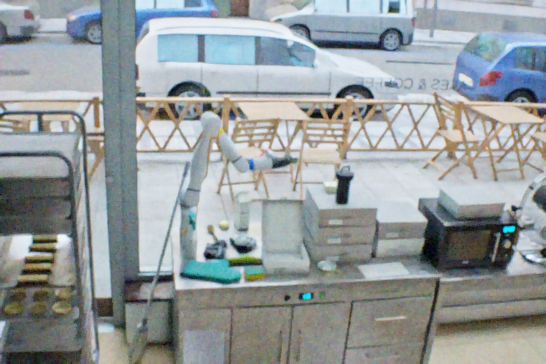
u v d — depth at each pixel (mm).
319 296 3199
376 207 3253
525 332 4291
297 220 3386
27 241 3159
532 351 4083
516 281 3398
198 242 3468
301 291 3168
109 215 3809
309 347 3316
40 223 2777
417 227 3391
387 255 3430
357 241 3316
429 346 3462
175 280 3089
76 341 2993
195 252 3256
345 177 3185
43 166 2700
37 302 2932
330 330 3296
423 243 3442
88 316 3350
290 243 3386
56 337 3009
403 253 3446
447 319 4353
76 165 2983
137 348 3721
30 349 2904
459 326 4341
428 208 3481
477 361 3972
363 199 3340
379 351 3416
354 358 3403
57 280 2839
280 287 3119
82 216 3278
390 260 3397
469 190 3523
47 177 2567
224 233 3587
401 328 3379
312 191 3402
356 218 3259
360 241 3320
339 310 3255
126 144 3666
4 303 2936
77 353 2916
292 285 3127
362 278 3205
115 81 3502
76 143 3008
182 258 3293
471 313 4374
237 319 3164
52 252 3074
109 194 3756
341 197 3244
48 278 2817
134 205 3823
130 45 3449
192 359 3224
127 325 3907
